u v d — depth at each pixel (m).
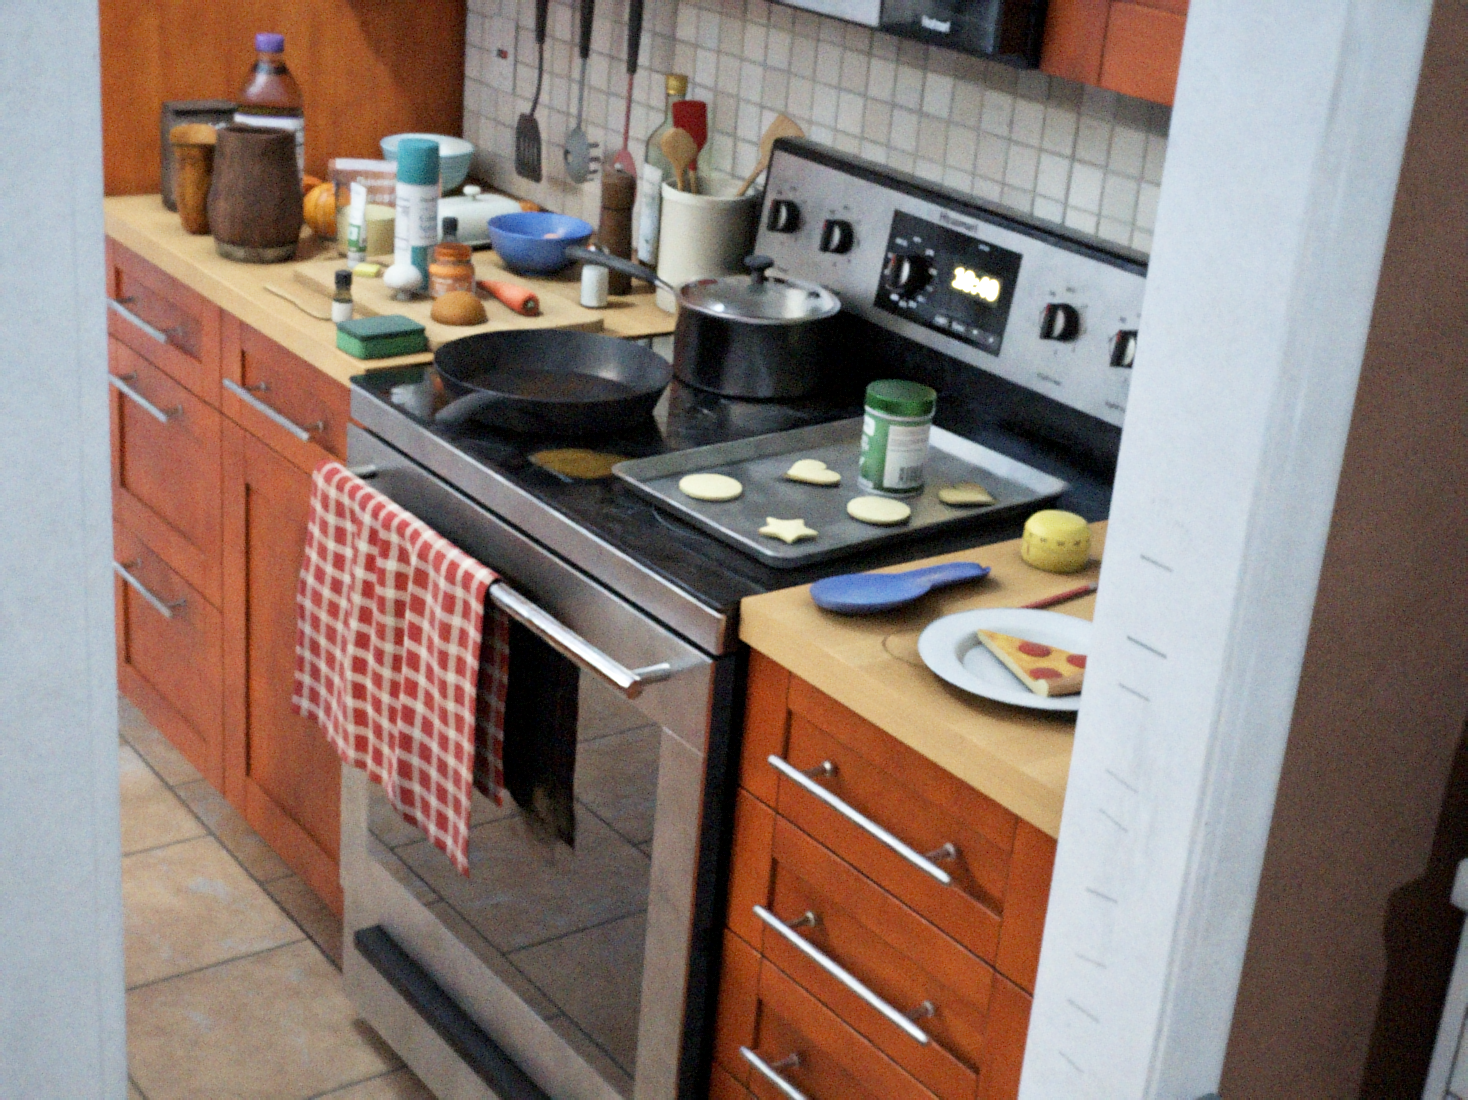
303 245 3.081
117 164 3.247
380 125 3.485
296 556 2.876
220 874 3.227
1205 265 1.472
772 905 2.098
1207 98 1.448
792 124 2.859
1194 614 1.532
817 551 2.106
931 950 1.897
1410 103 1.396
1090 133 2.438
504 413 2.400
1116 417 2.364
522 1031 2.467
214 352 2.972
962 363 2.552
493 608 2.286
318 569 2.559
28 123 0.870
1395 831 1.743
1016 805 1.753
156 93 3.244
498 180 3.505
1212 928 1.605
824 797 1.918
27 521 0.929
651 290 3.010
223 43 3.280
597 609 2.185
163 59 3.232
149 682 3.411
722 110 2.988
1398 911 1.792
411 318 2.723
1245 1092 1.745
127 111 3.227
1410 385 1.538
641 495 2.253
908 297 2.619
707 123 2.938
